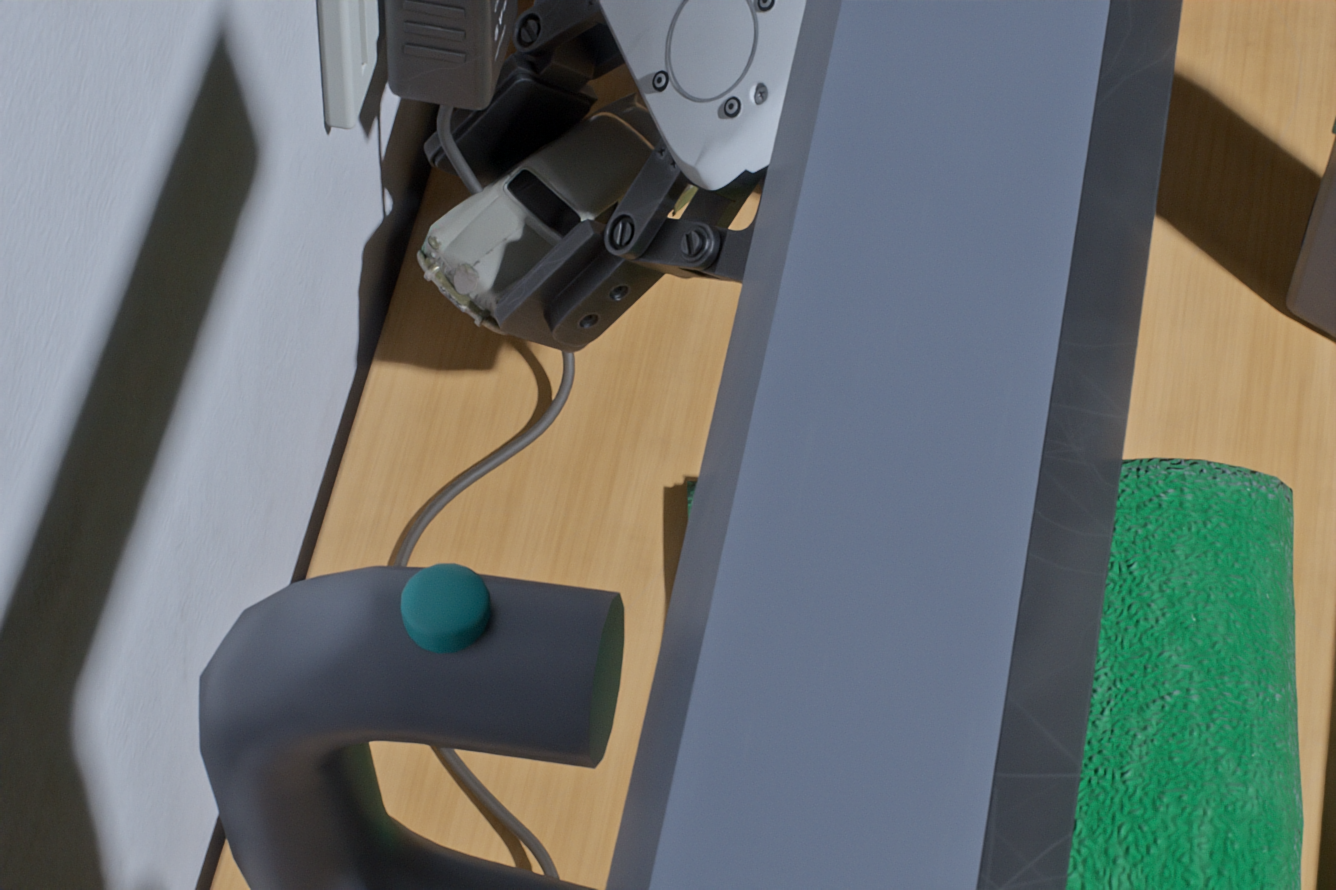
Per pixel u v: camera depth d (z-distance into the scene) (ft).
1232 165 3.194
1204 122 3.225
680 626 1.534
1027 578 1.530
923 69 1.681
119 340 2.154
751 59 2.652
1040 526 1.548
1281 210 3.163
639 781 1.500
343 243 2.867
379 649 1.672
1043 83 1.691
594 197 2.889
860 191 1.628
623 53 2.767
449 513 2.914
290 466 2.805
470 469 2.932
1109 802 2.657
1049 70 1.697
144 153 2.134
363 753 1.805
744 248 2.692
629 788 1.519
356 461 2.943
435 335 3.031
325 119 2.688
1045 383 1.581
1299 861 2.660
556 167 2.894
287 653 1.693
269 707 1.707
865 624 1.485
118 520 2.236
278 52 2.477
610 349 3.030
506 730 1.673
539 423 2.956
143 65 2.093
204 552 2.525
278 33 2.466
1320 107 3.243
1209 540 2.798
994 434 1.559
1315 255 3.001
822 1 1.763
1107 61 1.724
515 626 1.667
